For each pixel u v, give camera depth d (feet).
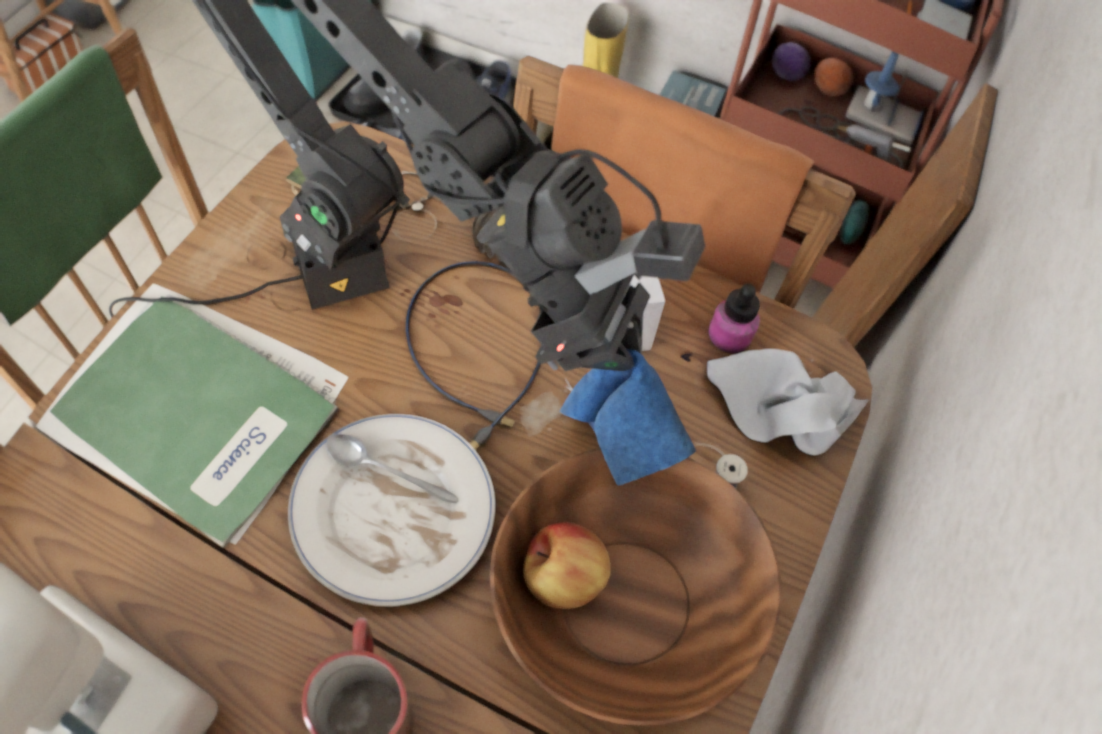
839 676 2.322
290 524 2.603
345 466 2.741
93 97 3.073
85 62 2.963
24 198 2.972
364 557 2.610
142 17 7.781
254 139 6.926
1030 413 1.766
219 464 2.726
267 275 3.161
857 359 3.148
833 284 6.105
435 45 7.505
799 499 2.837
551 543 2.431
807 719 2.419
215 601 2.522
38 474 2.679
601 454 2.577
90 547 2.570
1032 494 1.557
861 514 3.084
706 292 3.255
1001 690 1.289
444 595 2.593
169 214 6.459
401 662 2.478
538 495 2.528
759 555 2.478
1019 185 2.729
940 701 1.525
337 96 7.135
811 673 2.659
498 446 2.865
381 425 2.805
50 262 3.203
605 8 6.212
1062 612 1.206
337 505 2.691
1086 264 1.759
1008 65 3.855
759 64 5.774
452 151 2.087
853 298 4.699
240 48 2.412
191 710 2.126
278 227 3.282
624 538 2.685
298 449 2.775
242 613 2.512
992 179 3.253
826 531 2.783
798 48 5.606
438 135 2.108
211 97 7.178
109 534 2.599
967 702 1.400
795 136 5.283
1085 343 1.592
